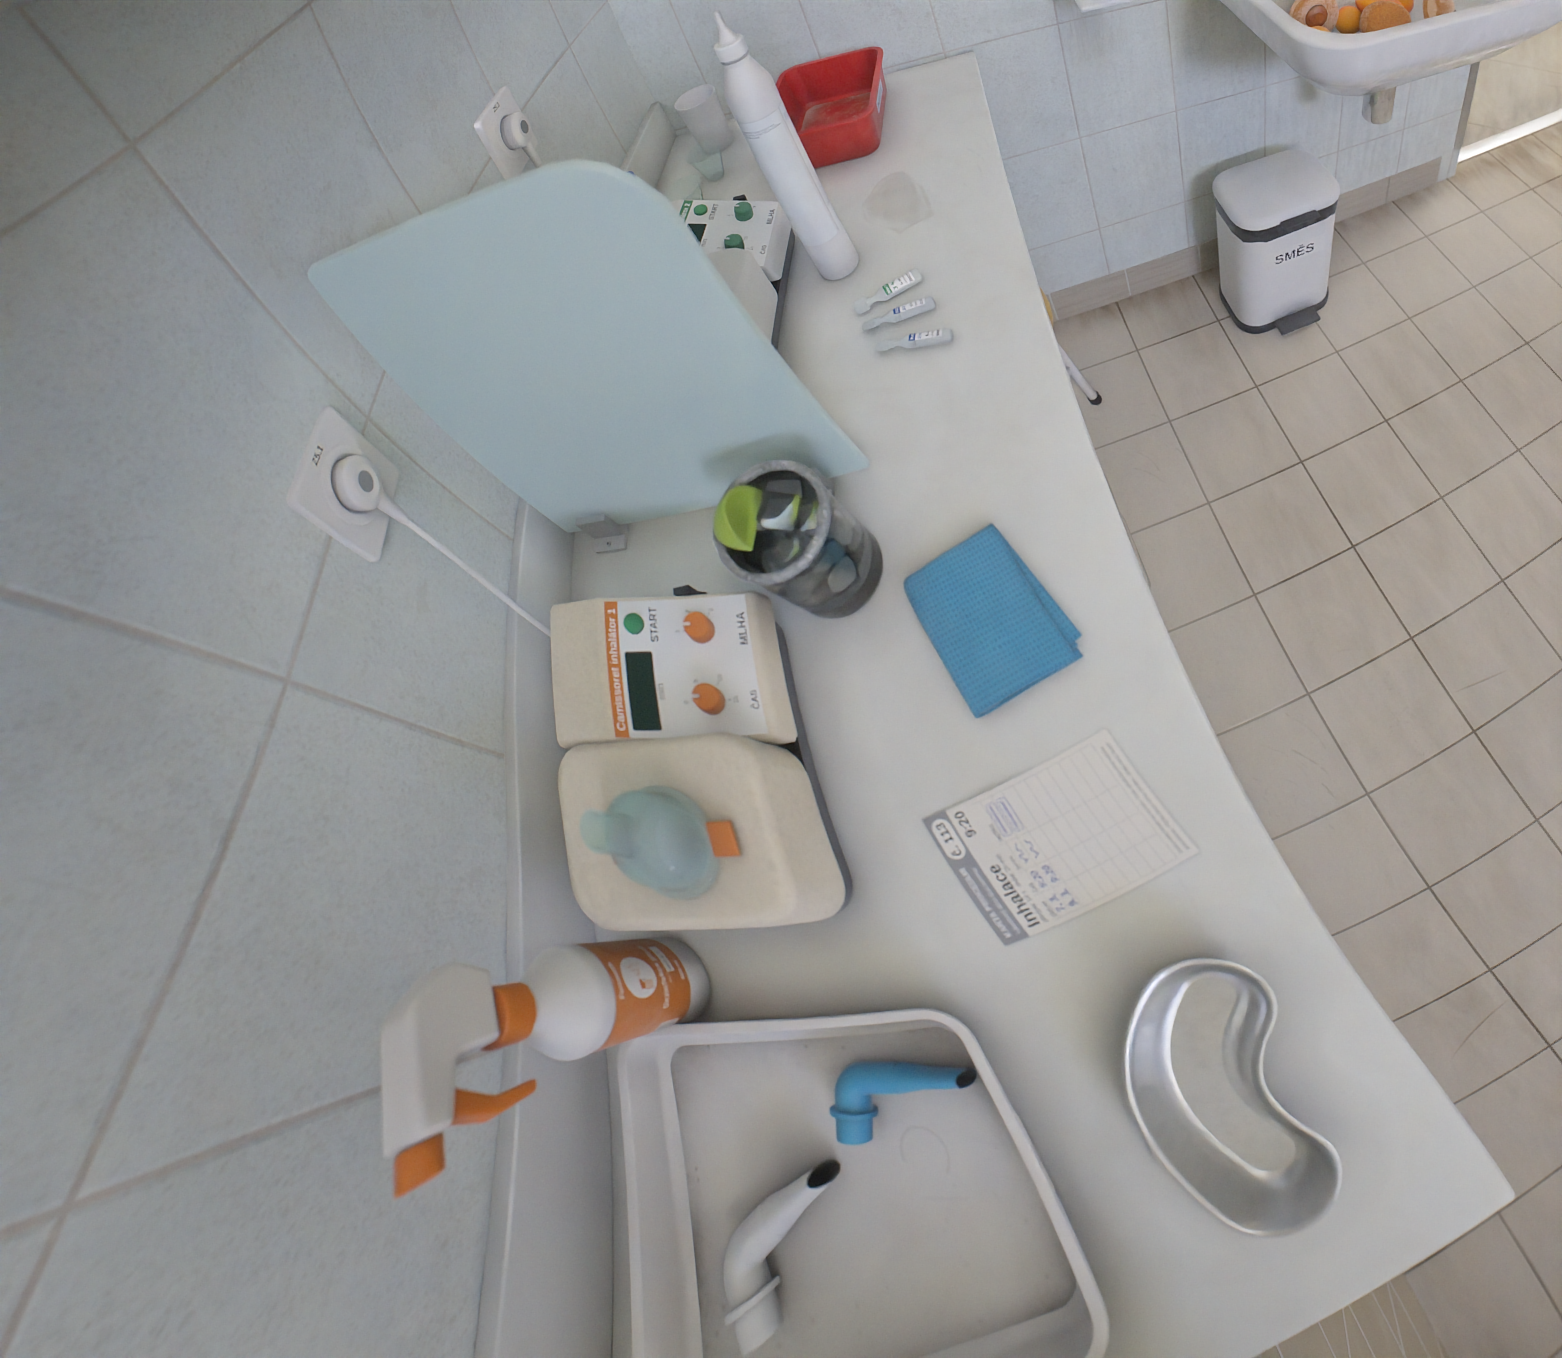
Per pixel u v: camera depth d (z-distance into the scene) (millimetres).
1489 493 1134
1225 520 1123
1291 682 875
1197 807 287
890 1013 119
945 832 254
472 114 410
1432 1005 377
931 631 367
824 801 246
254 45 127
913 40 1020
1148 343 1462
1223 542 1087
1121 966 188
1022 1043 128
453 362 246
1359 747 776
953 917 202
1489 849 602
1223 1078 117
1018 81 1148
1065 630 380
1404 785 716
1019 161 1237
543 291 270
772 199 759
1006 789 287
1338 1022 151
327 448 132
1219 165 1469
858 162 821
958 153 834
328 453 131
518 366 277
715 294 331
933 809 267
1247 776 745
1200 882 243
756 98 516
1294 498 1155
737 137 873
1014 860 245
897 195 766
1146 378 1386
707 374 355
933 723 319
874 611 381
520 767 144
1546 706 791
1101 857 254
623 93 755
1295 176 1349
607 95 708
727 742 219
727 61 494
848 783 269
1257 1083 106
